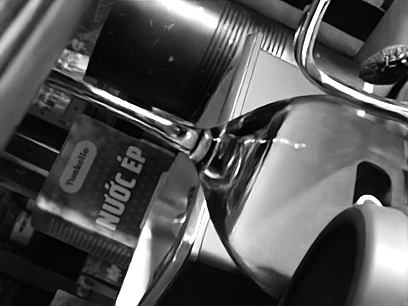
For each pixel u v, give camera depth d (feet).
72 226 2.067
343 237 0.563
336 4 2.245
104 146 2.148
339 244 0.565
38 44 0.165
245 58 1.323
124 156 2.154
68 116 6.986
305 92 1.352
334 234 0.583
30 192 2.974
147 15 1.787
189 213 1.089
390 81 1.679
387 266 0.469
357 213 0.531
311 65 0.798
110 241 2.068
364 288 0.459
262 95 1.302
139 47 1.798
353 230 0.546
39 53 0.167
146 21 1.787
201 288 1.096
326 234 0.587
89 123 2.159
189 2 1.823
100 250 2.167
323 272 0.572
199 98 1.847
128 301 1.572
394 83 1.679
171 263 1.059
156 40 1.794
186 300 1.126
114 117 2.768
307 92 1.354
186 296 1.118
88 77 7.405
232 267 1.066
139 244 1.669
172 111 1.923
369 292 0.458
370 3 2.221
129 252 2.093
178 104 1.879
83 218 2.058
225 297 1.099
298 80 1.364
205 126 1.545
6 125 0.165
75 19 0.181
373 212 0.516
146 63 1.814
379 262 0.470
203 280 1.080
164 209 1.712
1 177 2.913
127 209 2.103
